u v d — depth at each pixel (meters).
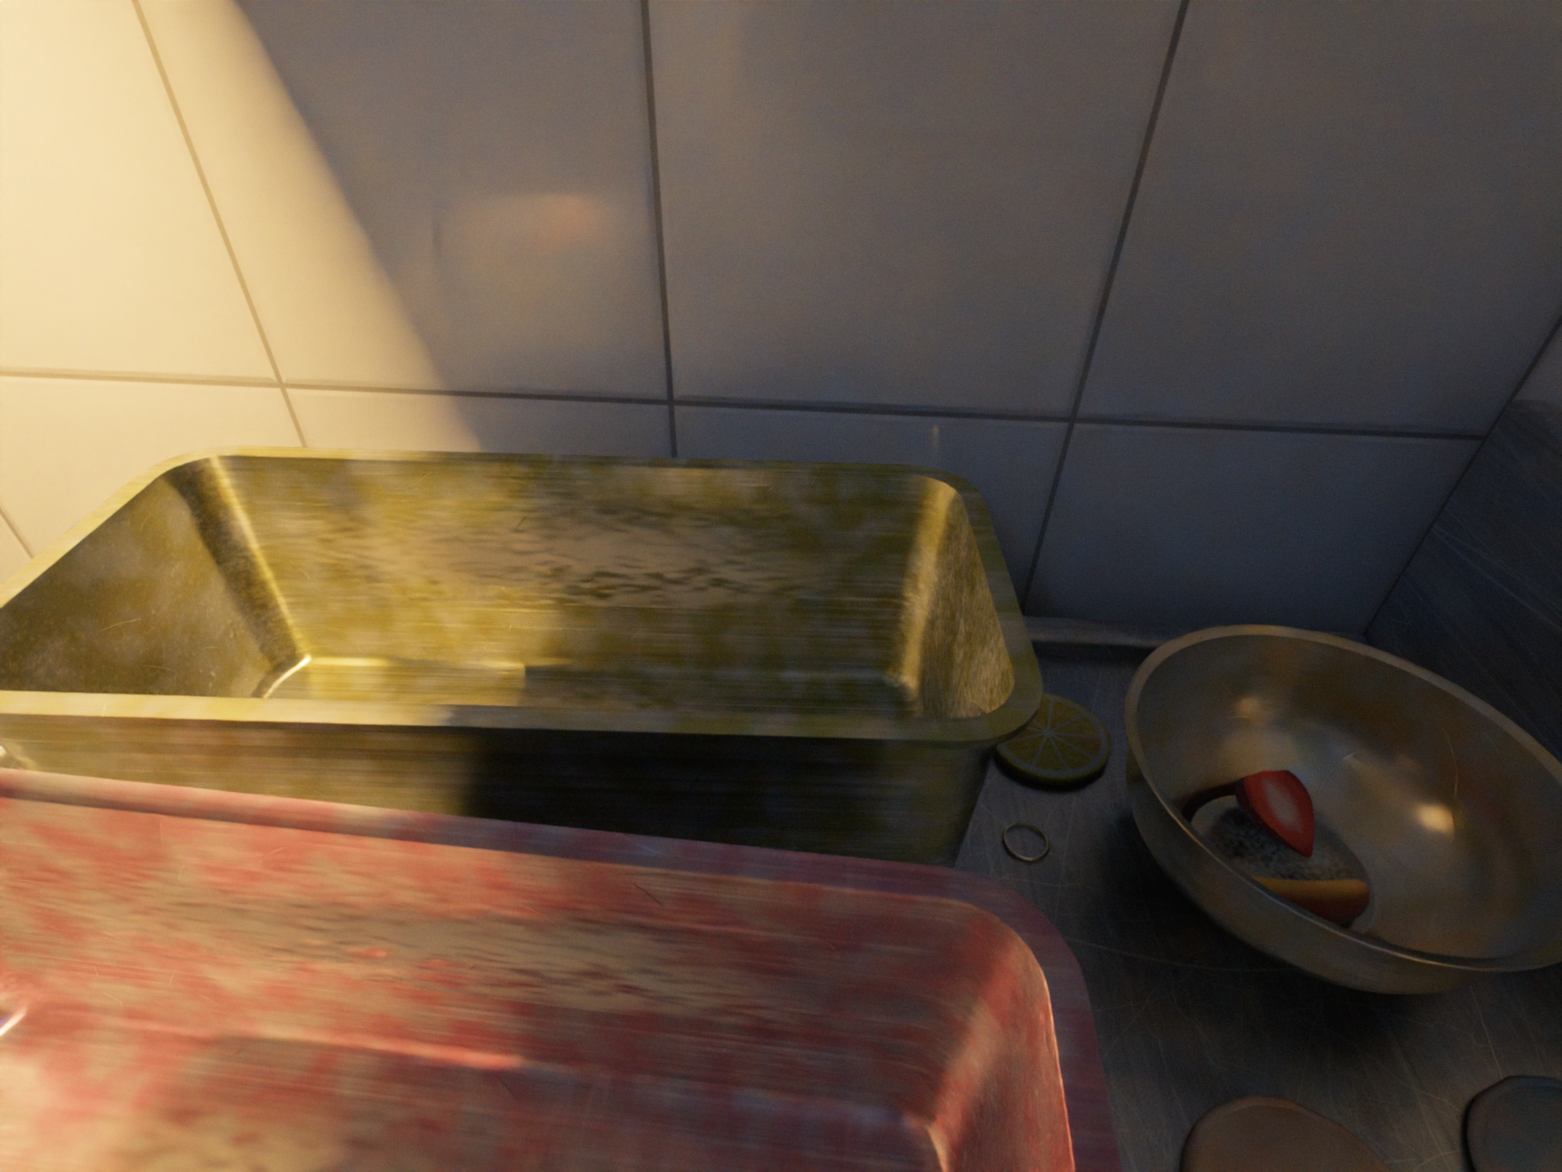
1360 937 0.255
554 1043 0.273
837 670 0.433
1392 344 0.378
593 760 0.265
